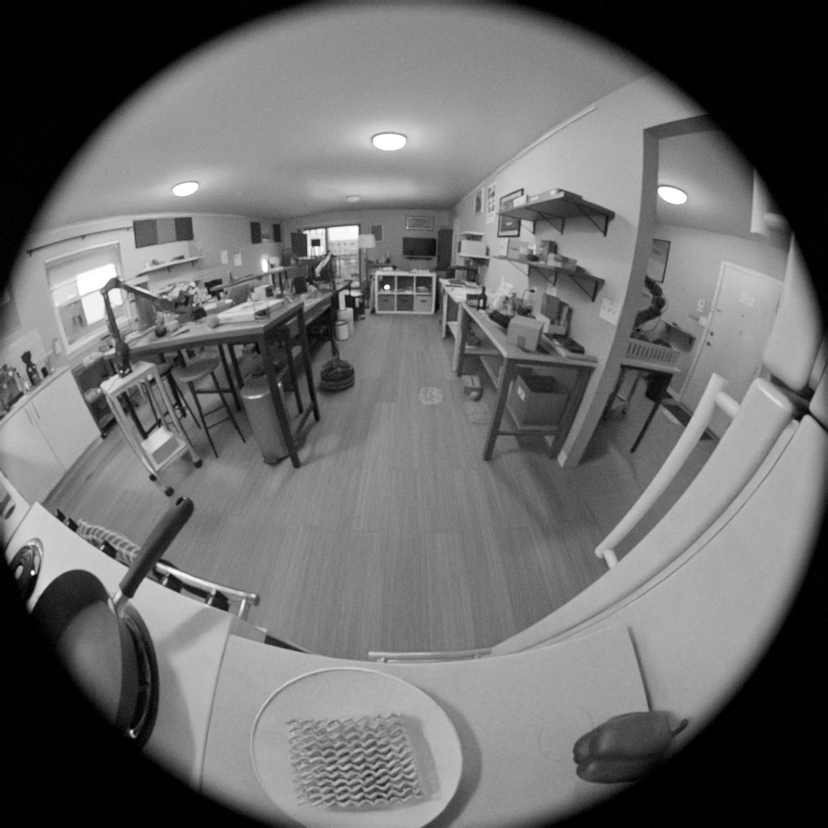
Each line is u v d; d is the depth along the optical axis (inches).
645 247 32.35
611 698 4.97
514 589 40.21
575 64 14.19
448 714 5.85
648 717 2.79
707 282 68.87
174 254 107.64
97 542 12.68
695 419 7.63
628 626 8.22
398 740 4.42
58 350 44.67
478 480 62.43
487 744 4.67
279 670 6.75
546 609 36.24
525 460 68.02
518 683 6.59
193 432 73.03
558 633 14.34
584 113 28.42
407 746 4.36
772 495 2.94
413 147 76.45
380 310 192.02
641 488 57.19
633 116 17.39
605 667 6.23
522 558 45.28
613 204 34.52
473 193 140.30
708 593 4.55
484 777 3.50
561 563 43.40
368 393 94.43
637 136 19.71
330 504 55.59
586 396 55.42
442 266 242.74
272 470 62.60
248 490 56.60
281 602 36.78
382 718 5.18
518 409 66.62
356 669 6.81
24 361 27.73
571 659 6.97
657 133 16.19
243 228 173.79
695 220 56.39
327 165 92.71
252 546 44.97
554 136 44.21
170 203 78.12
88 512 39.00
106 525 38.47
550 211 50.26
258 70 18.18
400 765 3.88
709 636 3.60
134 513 44.24
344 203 197.88
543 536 48.97
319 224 245.57
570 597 37.32
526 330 50.45
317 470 63.66
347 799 2.52
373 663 7.56
